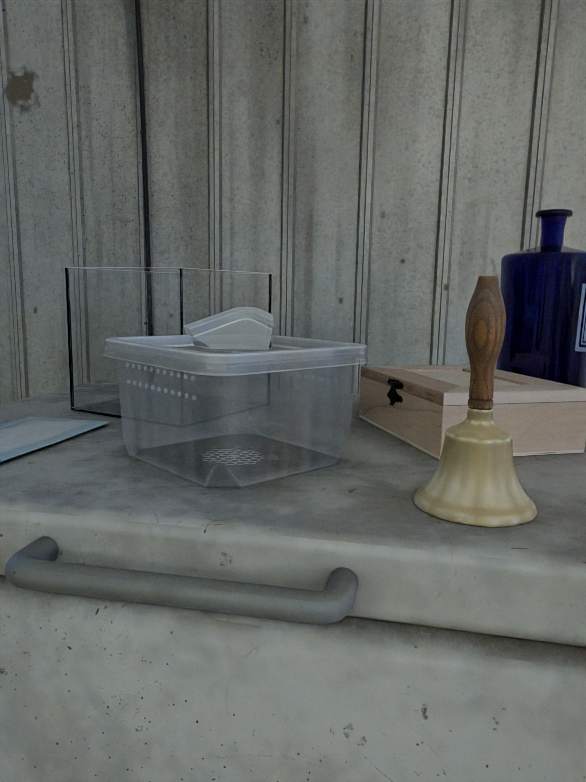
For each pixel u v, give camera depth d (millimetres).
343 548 386
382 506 443
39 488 468
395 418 654
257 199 1006
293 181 986
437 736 395
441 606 377
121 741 444
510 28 897
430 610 379
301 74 963
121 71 1018
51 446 590
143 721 437
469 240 950
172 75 1003
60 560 427
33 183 1079
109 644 434
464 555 373
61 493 457
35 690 452
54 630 441
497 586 369
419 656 394
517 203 929
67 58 1028
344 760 411
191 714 429
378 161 960
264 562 397
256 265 1022
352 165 968
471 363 429
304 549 390
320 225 992
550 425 590
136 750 442
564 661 382
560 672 379
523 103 908
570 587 360
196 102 1002
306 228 997
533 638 373
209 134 1001
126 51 1012
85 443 603
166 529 409
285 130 976
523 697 380
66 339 1111
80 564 384
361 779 410
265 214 1007
